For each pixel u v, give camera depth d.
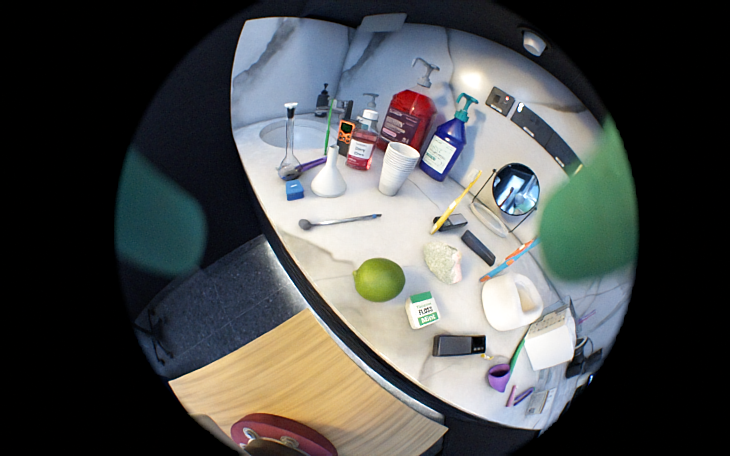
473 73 0.300
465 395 0.145
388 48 0.399
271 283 1.005
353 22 0.302
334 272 0.241
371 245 0.291
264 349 0.166
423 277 0.278
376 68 0.502
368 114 0.310
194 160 0.377
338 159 0.445
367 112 0.307
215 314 0.680
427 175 0.534
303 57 0.406
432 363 0.183
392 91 0.540
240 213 0.833
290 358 0.173
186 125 0.226
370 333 0.198
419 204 0.409
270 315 0.867
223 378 0.095
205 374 0.076
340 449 0.072
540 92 0.173
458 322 0.236
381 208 0.358
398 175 0.336
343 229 0.296
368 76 0.552
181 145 0.262
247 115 0.470
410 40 0.324
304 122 0.648
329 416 0.123
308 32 0.278
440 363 0.185
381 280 0.192
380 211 0.352
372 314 0.216
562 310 0.171
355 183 0.390
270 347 0.172
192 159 0.363
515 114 0.292
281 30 0.188
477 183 0.526
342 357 0.198
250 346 0.159
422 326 0.205
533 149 0.313
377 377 0.800
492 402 0.126
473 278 0.307
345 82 0.645
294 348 0.185
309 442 0.059
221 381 0.088
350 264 0.257
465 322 0.238
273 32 0.175
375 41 0.395
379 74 0.517
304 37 0.297
